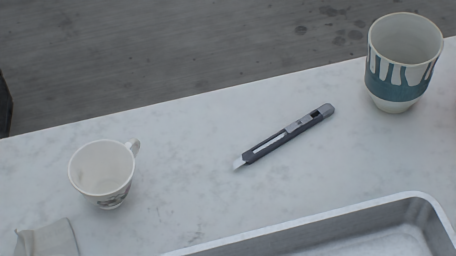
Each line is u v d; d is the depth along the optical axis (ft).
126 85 6.220
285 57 6.370
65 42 6.532
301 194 2.680
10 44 6.532
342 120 2.876
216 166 2.761
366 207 2.470
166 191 2.700
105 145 2.619
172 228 2.608
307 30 6.556
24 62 6.401
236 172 2.743
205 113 2.911
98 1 6.834
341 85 2.982
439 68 3.024
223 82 6.217
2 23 6.691
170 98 6.126
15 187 2.724
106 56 6.422
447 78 2.992
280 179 2.720
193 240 2.578
